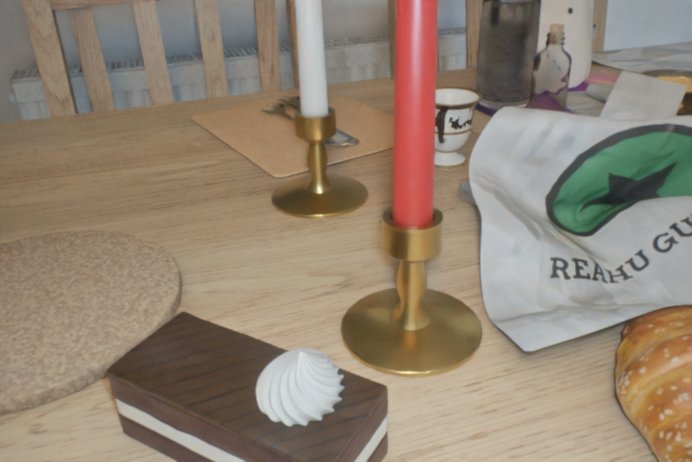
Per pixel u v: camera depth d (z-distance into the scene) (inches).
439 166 22.81
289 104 29.45
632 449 11.22
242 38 55.37
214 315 15.27
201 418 10.18
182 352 11.50
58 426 12.18
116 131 27.93
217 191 21.80
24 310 15.04
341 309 15.32
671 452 10.13
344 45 53.70
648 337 11.58
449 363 13.23
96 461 11.38
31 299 15.45
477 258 17.24
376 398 10.31
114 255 17.26
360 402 10.23
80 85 48.15
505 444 11.42
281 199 20.63
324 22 56.99
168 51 53.93
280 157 24.13
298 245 18.22
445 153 22.88
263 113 29.17
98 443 11.76
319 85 18.95
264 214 20.08
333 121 19.58
